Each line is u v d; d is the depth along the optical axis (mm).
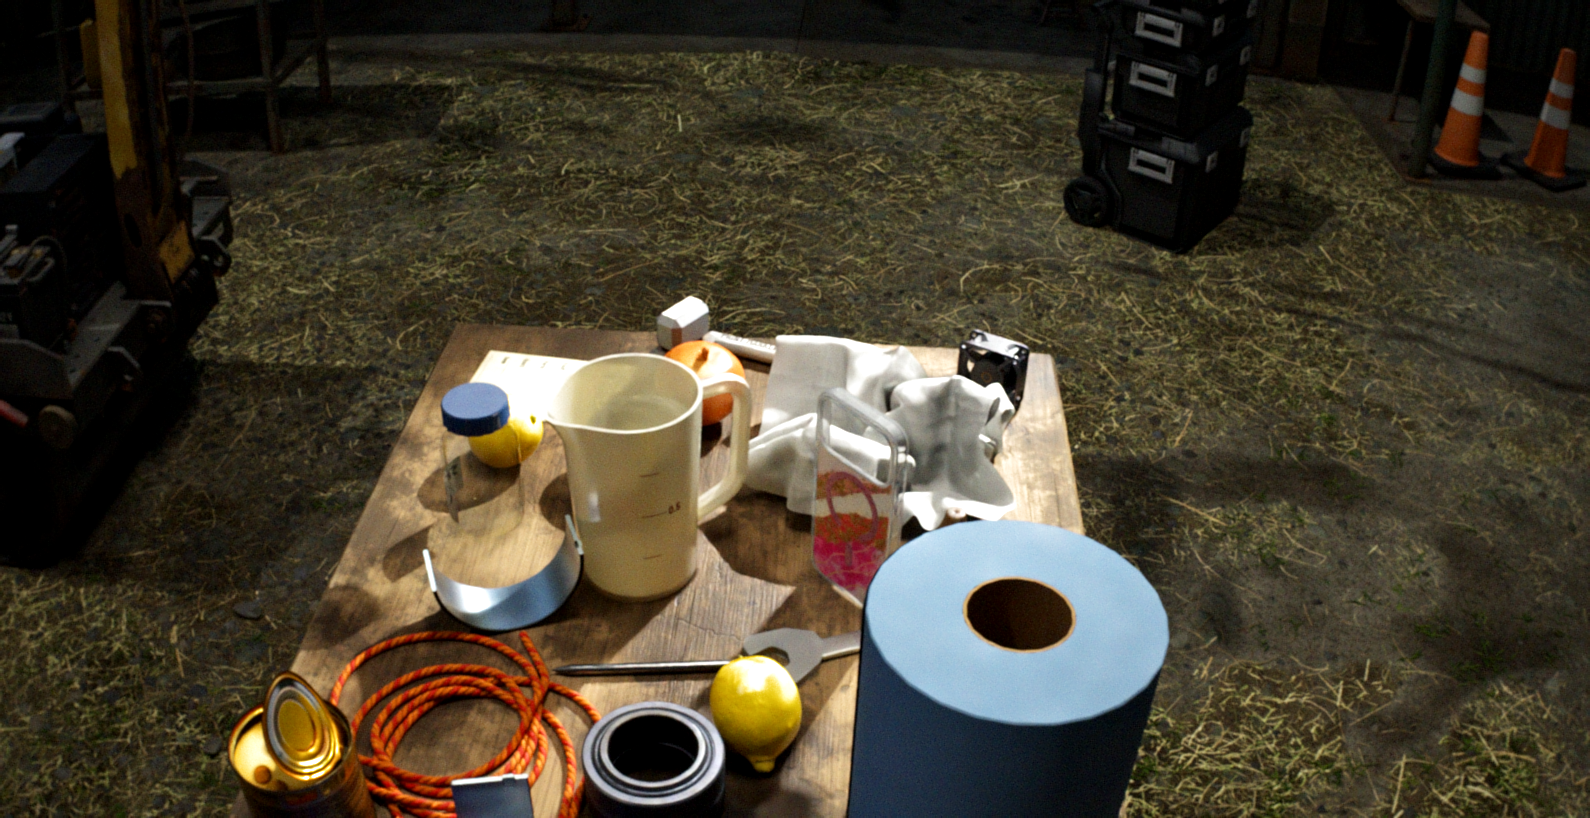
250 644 2143
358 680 945
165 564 2298
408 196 3592
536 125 4014
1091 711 690
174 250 2260
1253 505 2564
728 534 1105
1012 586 781
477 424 1023
